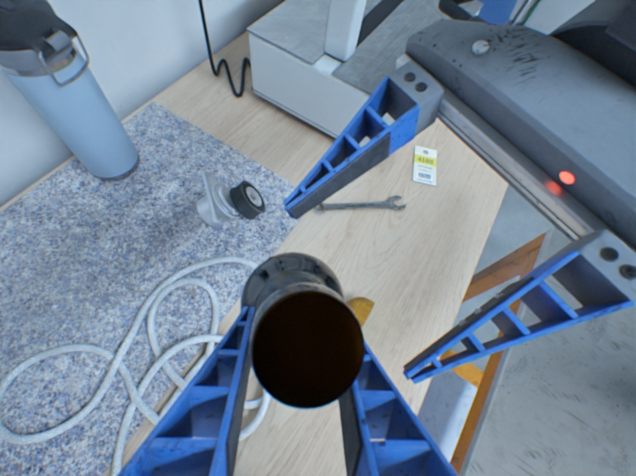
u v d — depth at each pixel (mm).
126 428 370
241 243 499
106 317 428
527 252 578
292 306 65
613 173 97
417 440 76
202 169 553
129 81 571
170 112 603
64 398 382
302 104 582
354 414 78
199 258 480
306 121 611
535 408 410
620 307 92
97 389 390
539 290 101
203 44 673
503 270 647
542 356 442
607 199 99
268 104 644
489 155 125
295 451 386
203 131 592
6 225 468
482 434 389
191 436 84
